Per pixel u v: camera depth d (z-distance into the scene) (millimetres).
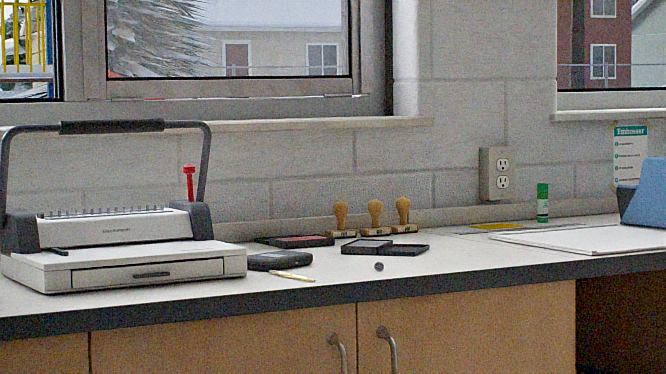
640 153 3162
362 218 2750
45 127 2113
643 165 2764
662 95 3359
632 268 2356
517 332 2270
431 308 2179
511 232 2628
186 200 2318
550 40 3010
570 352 2330
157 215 2224
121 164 2523
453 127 2894
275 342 2040
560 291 2311
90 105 2620
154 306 1911
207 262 2098
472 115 2917
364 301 2085
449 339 2201
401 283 2117
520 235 2611
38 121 2570
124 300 1926
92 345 1894
